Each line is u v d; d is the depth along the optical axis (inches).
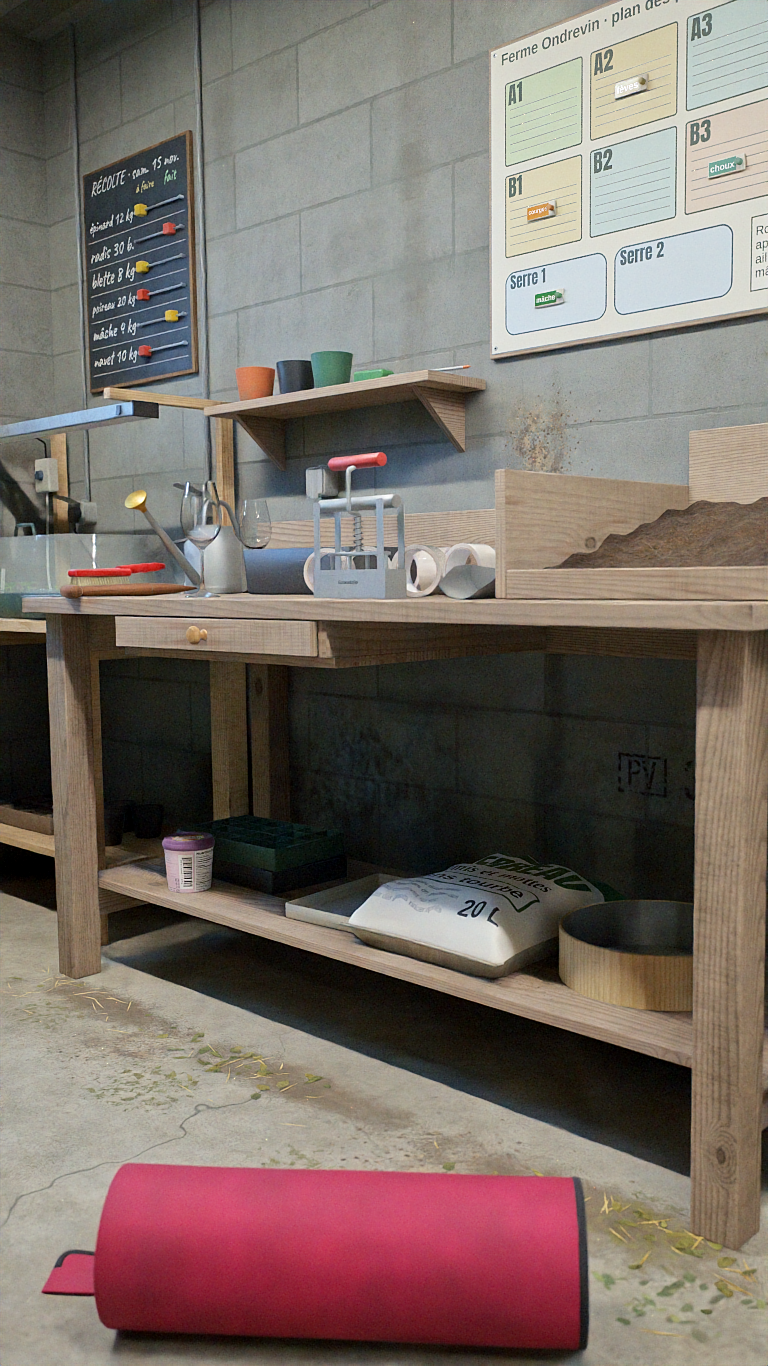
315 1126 77.28
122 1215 54.43
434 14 103.45
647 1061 86.95
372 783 115.81
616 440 94.13
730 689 60.19
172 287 129.63
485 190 101.10
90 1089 83.12
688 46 86.73
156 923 123.12
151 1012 97.91
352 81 110.67
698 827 62.03
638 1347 54.87
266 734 120.97
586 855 99.10
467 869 89.93
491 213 100.05
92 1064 87.56
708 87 85.90
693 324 88.23
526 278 98.08
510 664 103.08
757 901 61.90
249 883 102.85
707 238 86.83
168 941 116.98
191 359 129.06
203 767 134.18
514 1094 81.69
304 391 107.35
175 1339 55.83
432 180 104.99
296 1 114.92
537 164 96.50
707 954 62.23
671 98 87.96
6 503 145.56
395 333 109.35
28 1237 64.63
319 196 114.76
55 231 146.60
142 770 142.46
